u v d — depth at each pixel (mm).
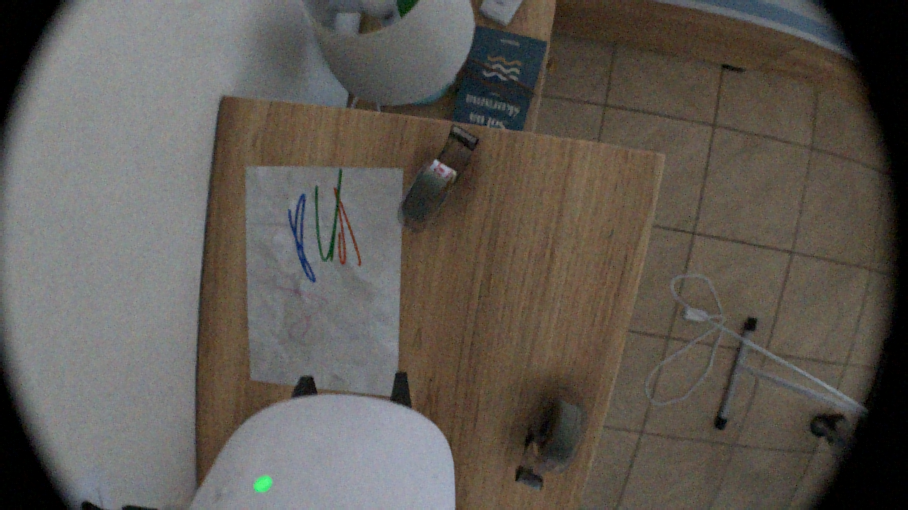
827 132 1060
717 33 891
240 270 417
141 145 317
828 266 1100
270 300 415
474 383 397
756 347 749
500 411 397
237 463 97
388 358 405
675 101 1116
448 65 486
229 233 414
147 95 311
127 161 306
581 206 367
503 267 382
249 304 419
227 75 407
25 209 224
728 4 751
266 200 405
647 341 1198
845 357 1116
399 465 98
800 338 1133
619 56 1123
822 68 882
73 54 234
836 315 1109
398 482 94
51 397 257
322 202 397
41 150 228
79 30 232
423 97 518
